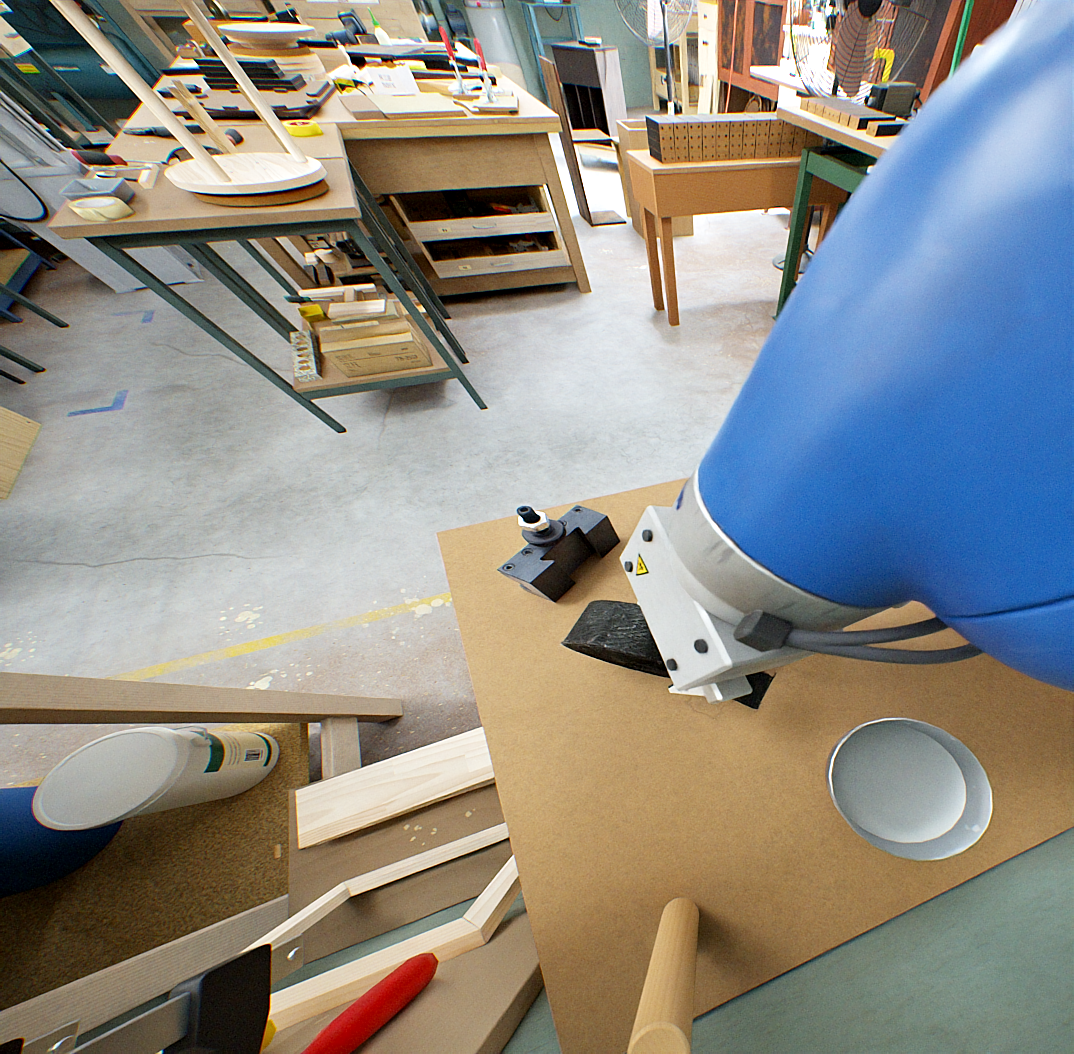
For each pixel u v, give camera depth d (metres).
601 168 3.483
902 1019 0.142
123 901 0.663
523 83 4.086
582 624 0.194
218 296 2.106
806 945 0.190
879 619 0.285
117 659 1.075
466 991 0.251
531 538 0.244
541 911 0.194
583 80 2.980
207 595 1.184
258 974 0.200
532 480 1.476
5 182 1.698
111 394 1.656
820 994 0.167
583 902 0.196
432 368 1.470
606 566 0.301
